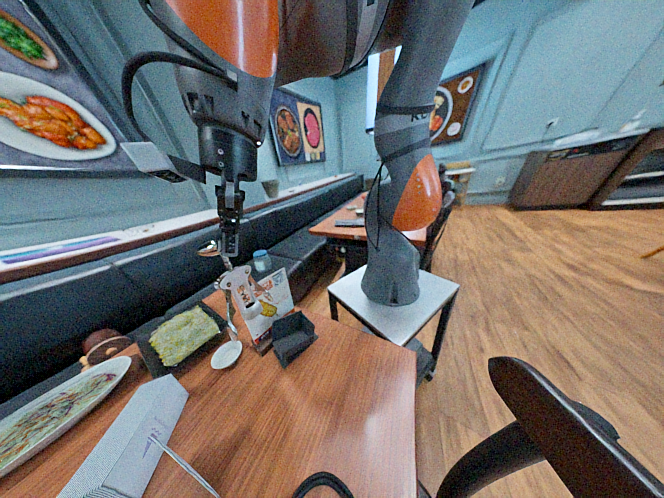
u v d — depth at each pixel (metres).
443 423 0.884
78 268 0.969
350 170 4.540
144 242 1.196
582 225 2.419
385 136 0.447
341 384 0.406
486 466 0.338
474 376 1.033
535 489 0.760
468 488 0.380
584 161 2.624
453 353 1.141
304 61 0.311
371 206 0.560
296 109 2.875
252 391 0.418
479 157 3.372
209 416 0.394
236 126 0.227
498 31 2.828
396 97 0.401
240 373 0.457
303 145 3.136
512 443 0.300
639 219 2.399
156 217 1.607
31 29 1.171
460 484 0.391
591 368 1.070
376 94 1.270
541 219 2.704
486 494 0.745
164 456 0.360
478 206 3.566
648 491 0.199
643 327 1.263
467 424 0.881
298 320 0.528
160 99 1.549
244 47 0.207
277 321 0.471
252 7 0.203
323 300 1.678
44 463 0.399
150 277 1.078
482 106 3.109
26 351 0.838
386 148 0.458
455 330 1.273
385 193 0.516
